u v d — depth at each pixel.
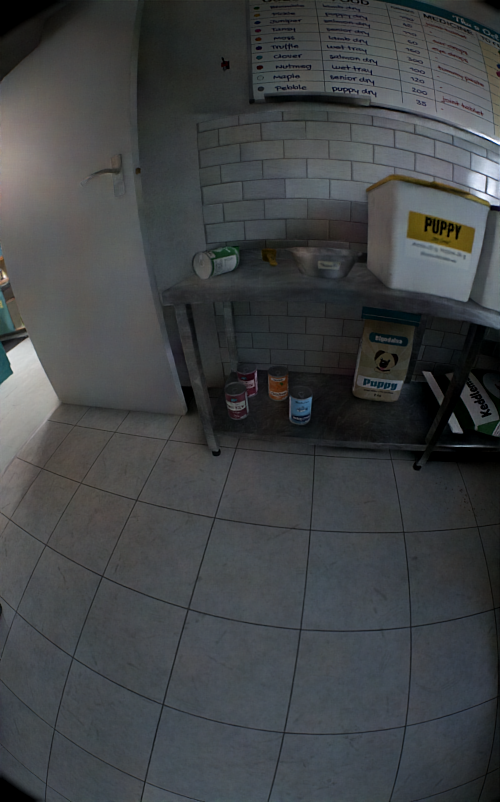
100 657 0.382
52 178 0.480
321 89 0.407
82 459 0.945
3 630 0.318
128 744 0.183
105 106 0.327
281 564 0.647
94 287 0.782
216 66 0.357
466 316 0.467
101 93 0.284
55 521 0.703
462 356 0.575
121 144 0.441
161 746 0.204
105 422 1.131
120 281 0.763
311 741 0.244
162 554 0.663
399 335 0.803
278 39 0.252
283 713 0.317
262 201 0.734
